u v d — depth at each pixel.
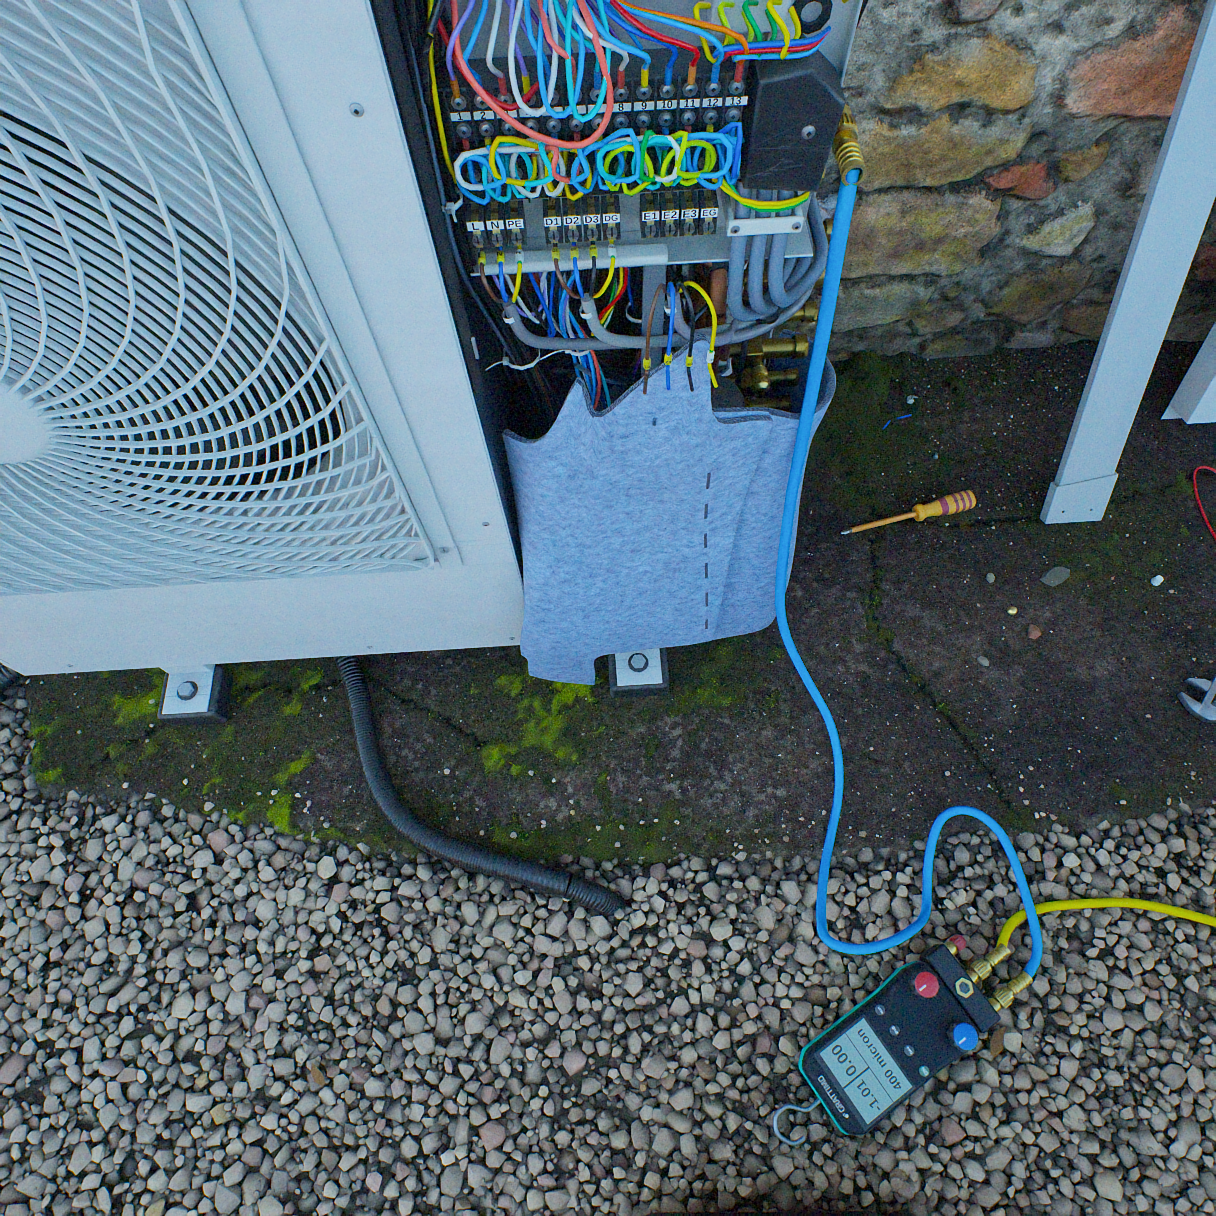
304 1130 0.903
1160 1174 0.860
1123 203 1.100
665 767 1.060
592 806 1.040
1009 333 1.326
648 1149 0.884
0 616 0.870
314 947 0.983
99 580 0.781
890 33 0.866
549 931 0.977
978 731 1.072
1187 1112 0.883
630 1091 0.910
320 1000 0.949
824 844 1.004
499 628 0.981
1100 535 1.193
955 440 1.270
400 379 0.571
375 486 0.673
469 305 0.600
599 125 0.444
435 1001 0.958
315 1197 0.871
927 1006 0.896
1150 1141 0.876
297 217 0.441
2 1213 0.868
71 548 0.728
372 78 0.381
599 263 0.523
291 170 0.416
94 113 0.387
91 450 0.594
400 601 0.896
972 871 0.998
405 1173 0.875
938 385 1.316
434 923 0.990
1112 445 1.122
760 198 0.493
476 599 0.903
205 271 0.549
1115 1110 0.889
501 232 0.492
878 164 0.993
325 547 0.756
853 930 0.973
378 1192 0.870
